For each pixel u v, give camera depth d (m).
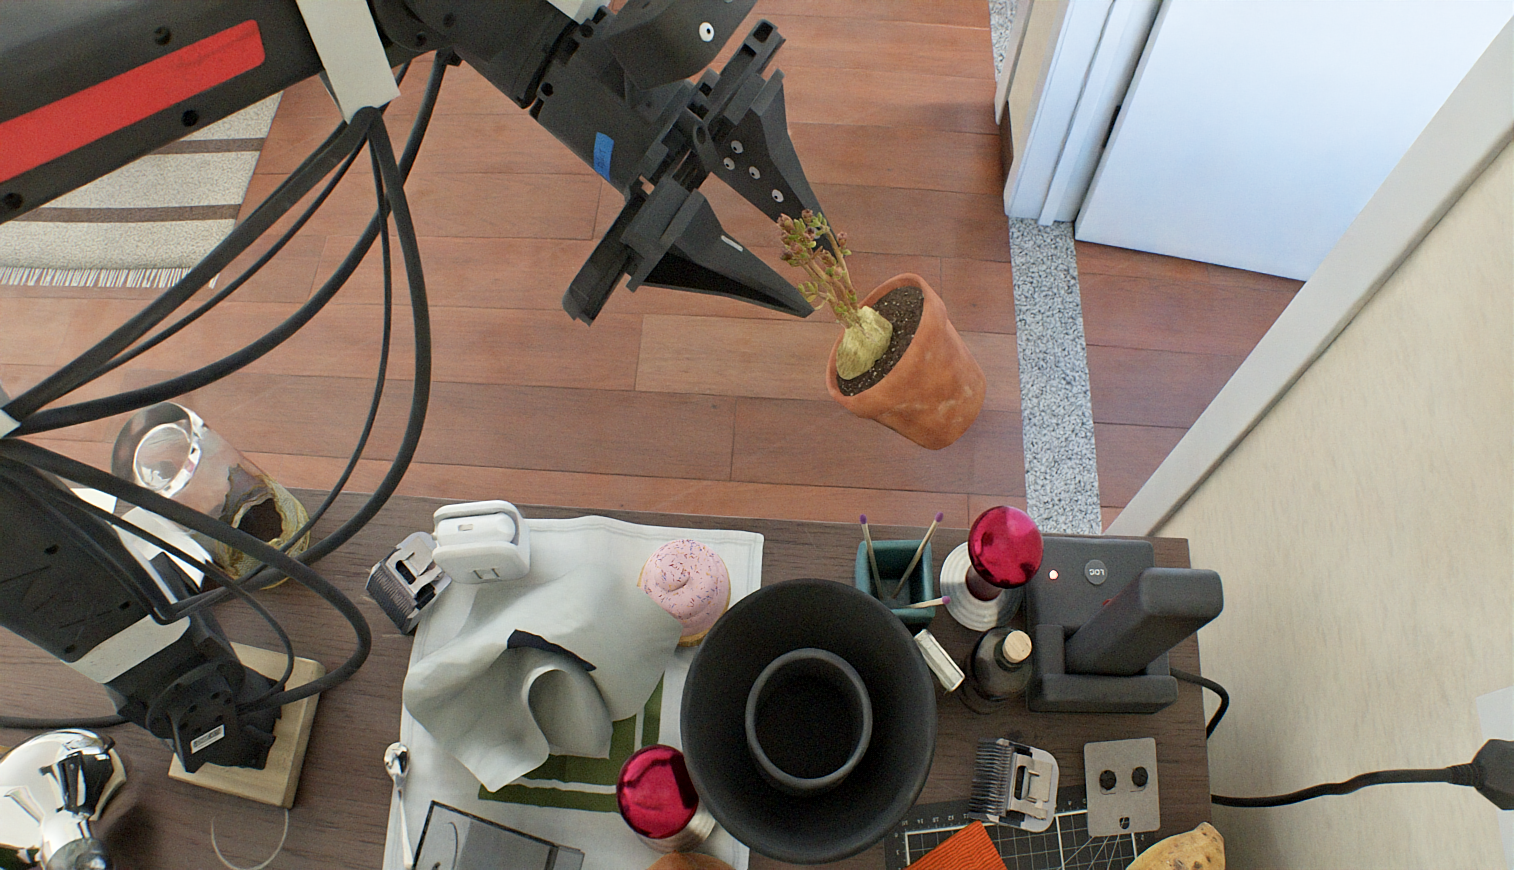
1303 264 1.648
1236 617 0.755
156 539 0.329
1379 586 0.551
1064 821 0.568
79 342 1.611
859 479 1.526
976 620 0.611
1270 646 0.691
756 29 0.450
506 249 1.693
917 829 0.567
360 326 1.627
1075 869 0.557
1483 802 0.439
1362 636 0.566
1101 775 0.568
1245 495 0.752
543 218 1.721
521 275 1.671
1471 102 0.458
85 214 1.725
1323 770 0.599
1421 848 0.485
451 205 1.732
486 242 1.699
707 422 1.562
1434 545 0.497
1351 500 0.590
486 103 1.835
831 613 0.532
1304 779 0.623
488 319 1.635
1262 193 1.513
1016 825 0.562
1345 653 0.585
